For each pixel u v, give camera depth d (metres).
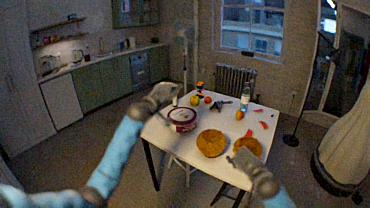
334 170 1.033
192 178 1.483
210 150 0.732
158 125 1.032
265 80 2.519
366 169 0.740
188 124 0.934
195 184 1.418
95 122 2.327
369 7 0.827
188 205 1.216
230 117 1.100
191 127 0.959
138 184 1.402
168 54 3.611
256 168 0.414
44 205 0.154
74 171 1.437
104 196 0.337
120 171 0.394
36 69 1.863
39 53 1.830
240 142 0.706
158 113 0.518
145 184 1.408
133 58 2.907
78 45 2.411
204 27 2.854
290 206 0.287
